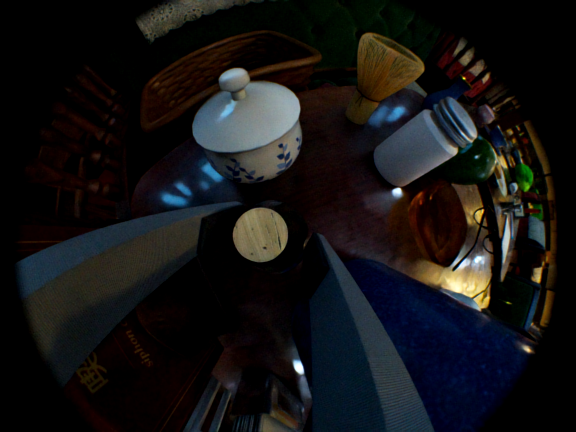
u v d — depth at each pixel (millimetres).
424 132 64
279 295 142
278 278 142
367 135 140
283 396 120
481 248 144
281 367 144
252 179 104
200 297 128
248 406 93
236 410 89
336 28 137
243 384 129
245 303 142
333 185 141
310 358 78
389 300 65
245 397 107
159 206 140
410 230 142
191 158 139
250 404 95
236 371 144
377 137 140
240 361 143
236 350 143
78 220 75
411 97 139
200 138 70
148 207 140
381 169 130
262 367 144
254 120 65
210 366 94
